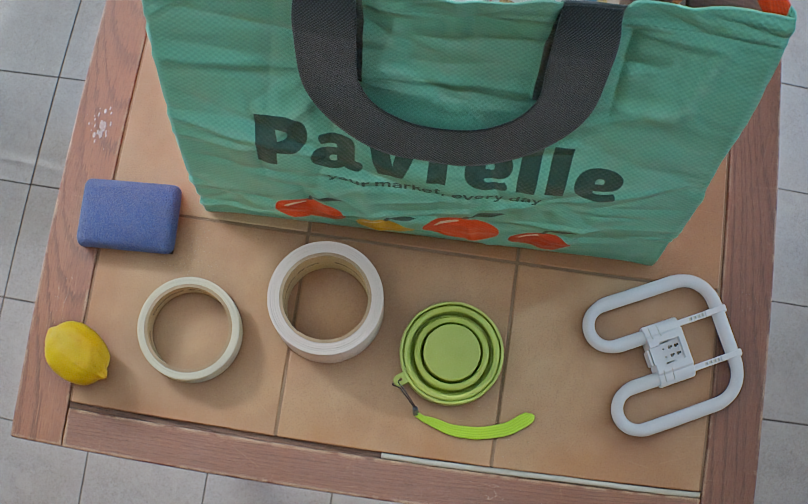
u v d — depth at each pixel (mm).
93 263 1034
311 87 775
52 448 1726
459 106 812
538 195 880
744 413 1009
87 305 1027
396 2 681
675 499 989
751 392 1013
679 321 1012
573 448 1000
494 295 1033
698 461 998
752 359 1021
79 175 1055
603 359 1020
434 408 1007
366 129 820
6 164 1841
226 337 1020
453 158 845
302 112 824
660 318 1030
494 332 1005
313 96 786
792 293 1806
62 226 1042
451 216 946
